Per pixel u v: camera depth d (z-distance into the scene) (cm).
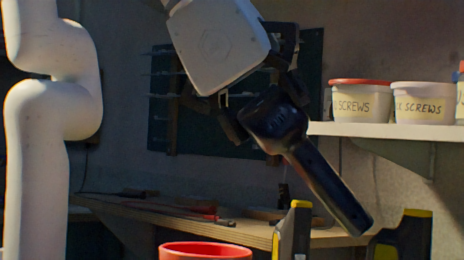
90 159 241.2
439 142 138.2
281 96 88.0
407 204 143.2
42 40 124.2
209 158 192.3
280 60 86.9
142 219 165.0
